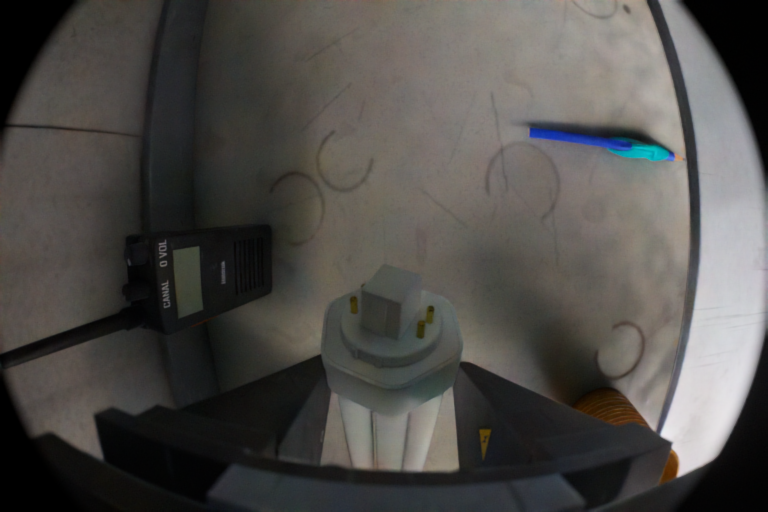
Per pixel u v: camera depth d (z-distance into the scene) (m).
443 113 0.247
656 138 0.200
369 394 0.100
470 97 0.240
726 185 0.202
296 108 0.278
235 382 0.334
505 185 0.242
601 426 0.059
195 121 0.310
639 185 0.211
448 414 0.274
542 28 0.214
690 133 0.217
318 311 0.294
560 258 0.236
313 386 0.089
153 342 0.275
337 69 0.264
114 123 0.225
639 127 0.204
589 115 0.216
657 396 0.219
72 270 0.193
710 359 0.223
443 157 0.252
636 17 0.184
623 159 0.212
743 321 0.205
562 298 0.239
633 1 0.181
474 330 0.261
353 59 0.260
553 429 0.062
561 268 0.237
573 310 0.237
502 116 0.235
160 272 0.179
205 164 0.311
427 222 0.261
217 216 0.313
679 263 0.206
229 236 0.241
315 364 0.112
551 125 0.226
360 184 0.271
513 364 0.255
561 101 0.221
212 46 0.296
